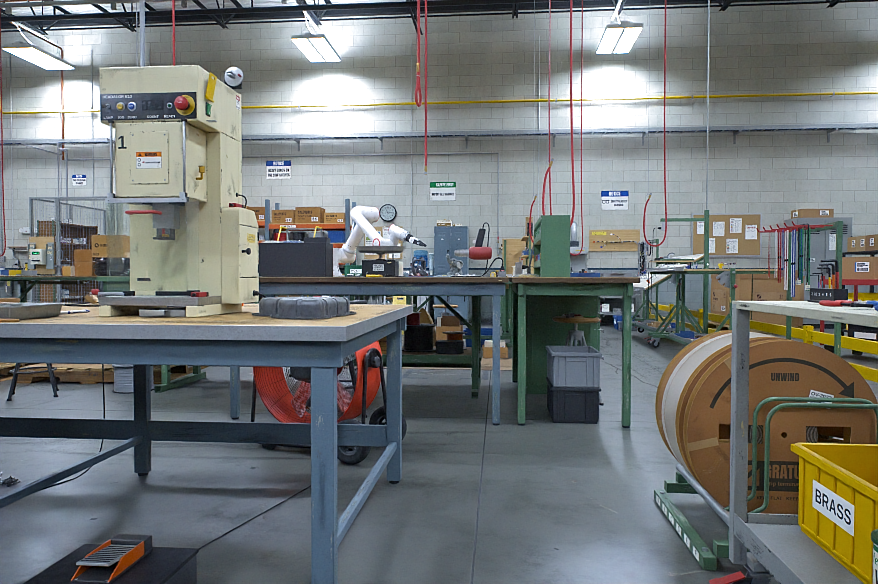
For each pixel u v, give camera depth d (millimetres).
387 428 2732
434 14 12123
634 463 3039
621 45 11197
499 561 1991
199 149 2010
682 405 2160
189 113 1904
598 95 11884
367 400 3242
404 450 3260
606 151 11895
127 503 2494
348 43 12285
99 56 12745
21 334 1649
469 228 12160
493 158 12088
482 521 2316
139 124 1926
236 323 1670
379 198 12303
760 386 2044
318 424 1629
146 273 2090
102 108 1929
